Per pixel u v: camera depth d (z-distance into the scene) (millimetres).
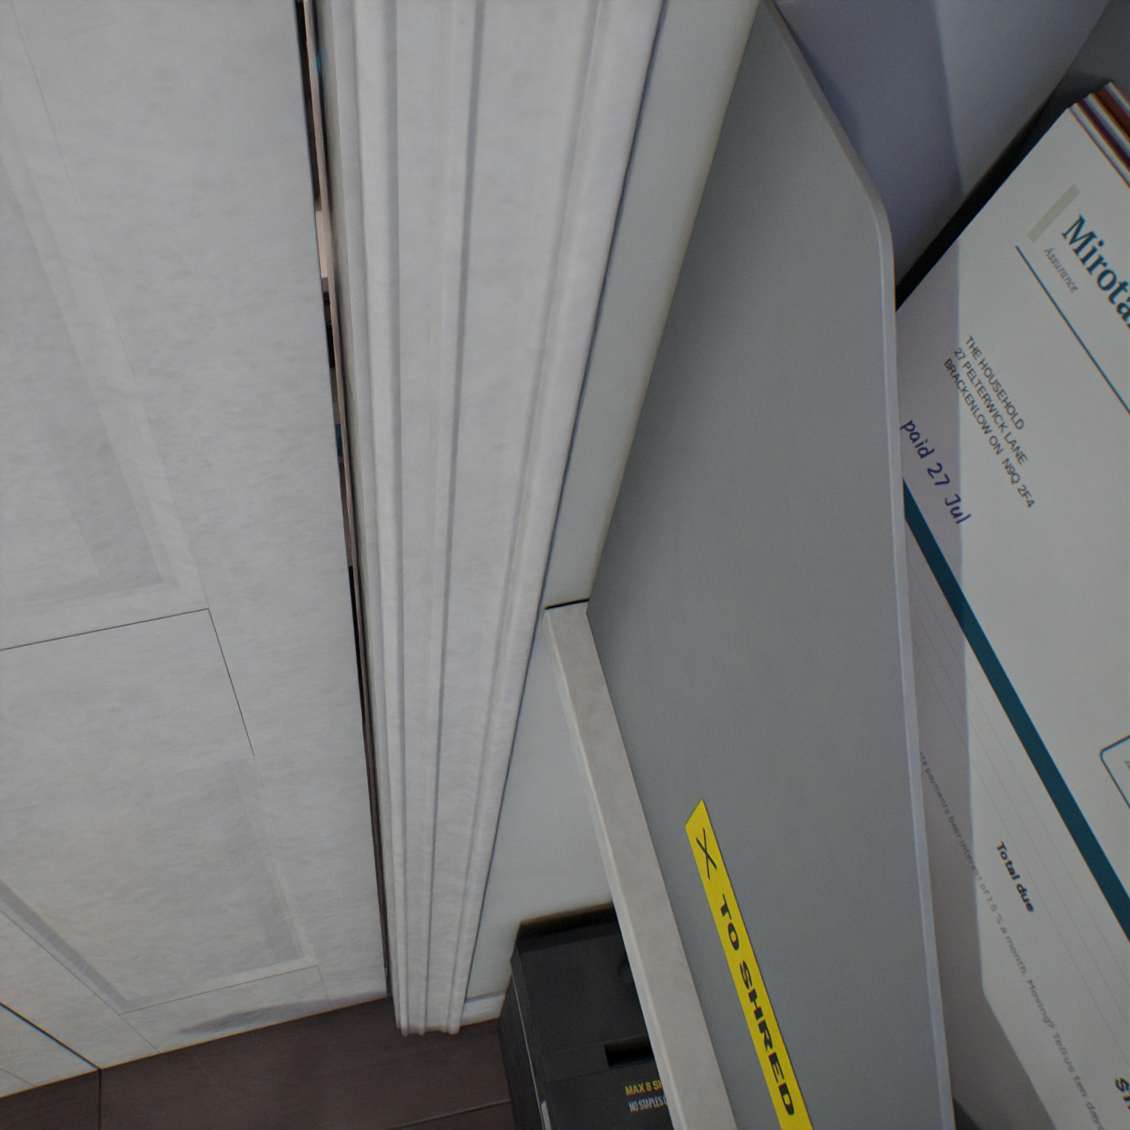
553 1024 984
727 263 305
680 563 377
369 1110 1310
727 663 347
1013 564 309
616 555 455
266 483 456
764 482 300
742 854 360
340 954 1141
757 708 328
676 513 374
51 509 444
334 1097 1318
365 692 766
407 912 903
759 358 293
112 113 303
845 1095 312
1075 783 294
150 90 300
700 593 362
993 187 335
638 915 451
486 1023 1353
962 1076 334
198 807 740
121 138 310
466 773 657
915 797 250
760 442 299
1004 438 311
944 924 337
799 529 283
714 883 391
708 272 319
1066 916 298
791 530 288
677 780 417
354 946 1126
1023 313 306
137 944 965
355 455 439
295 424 428
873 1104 296
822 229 252
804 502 279
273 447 437
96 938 928
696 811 399
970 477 322
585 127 278
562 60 264
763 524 305
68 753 627
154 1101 1324
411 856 782
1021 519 307
